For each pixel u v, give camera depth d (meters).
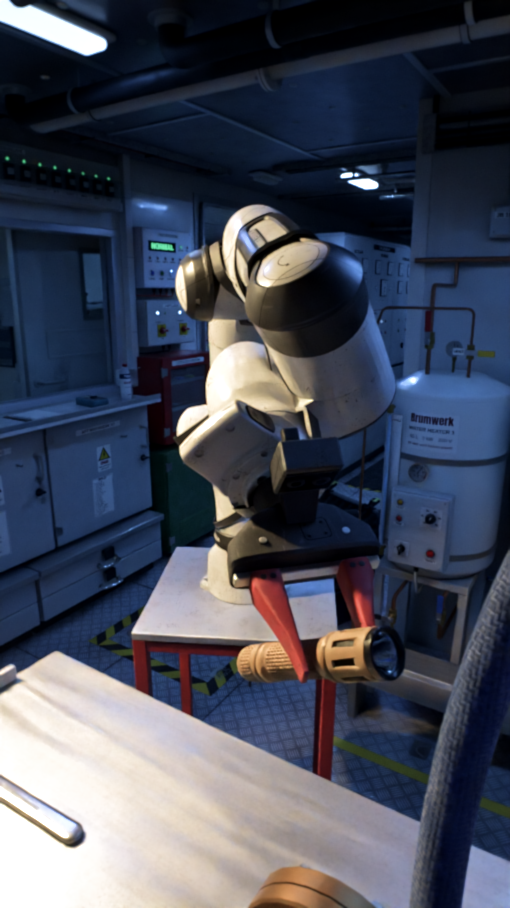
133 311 2.958
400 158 2.737
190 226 3.292
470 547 1.849
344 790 0.645
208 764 0.683
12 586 2.267
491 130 1.853
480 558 1.878
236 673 2.266
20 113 1.794
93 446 2.630
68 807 0.620
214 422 0.433
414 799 1.682
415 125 2.258
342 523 0.431
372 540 0.423
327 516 0.435
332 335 0.451
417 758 1.837
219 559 1.157
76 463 2.560
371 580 0.404
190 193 3.248
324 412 0.518
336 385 0.490
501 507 2.128
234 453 0.447
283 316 0.444
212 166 2.975
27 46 1.506
